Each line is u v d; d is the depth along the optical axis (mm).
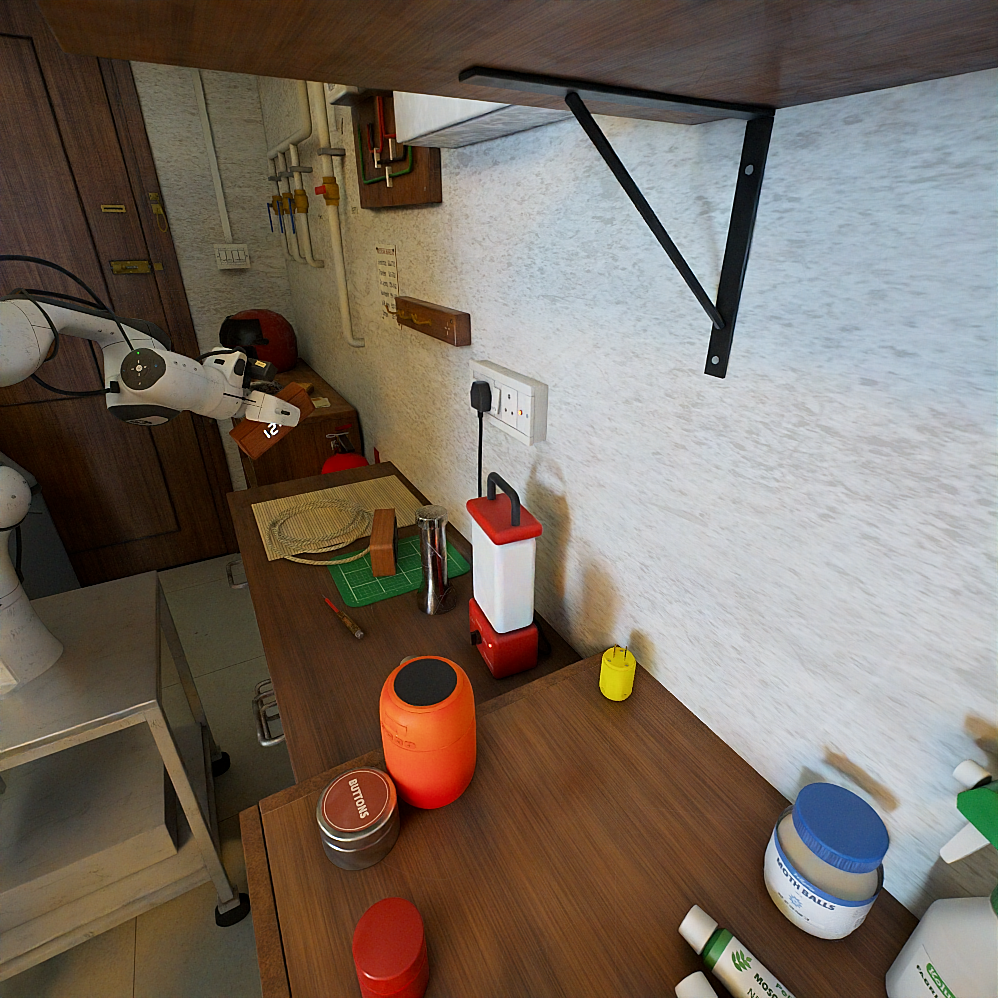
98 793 1153
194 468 2362
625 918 441
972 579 356
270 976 409
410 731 465
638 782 548
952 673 379
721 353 481
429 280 1010
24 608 944
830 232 385
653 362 561
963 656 370
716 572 549
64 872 1025
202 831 1068
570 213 624
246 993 1105
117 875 1086
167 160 1915
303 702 741
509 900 452
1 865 1023
